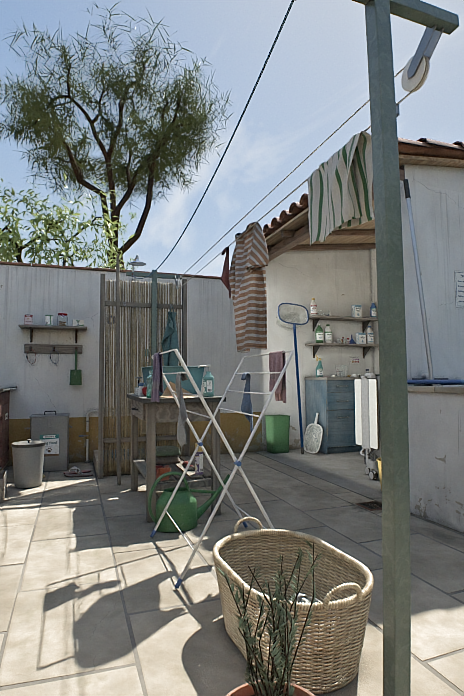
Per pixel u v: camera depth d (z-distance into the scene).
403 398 0.961
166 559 2.082
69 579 1.863
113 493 3.294
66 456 4.115
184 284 4.132
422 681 1.199
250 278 2.268
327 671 1.154
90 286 4.670
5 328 4.369
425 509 2.649
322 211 1.668
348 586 1.141
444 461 2.521
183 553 2.155
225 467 4.277
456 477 2.436
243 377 2.409
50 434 4.081
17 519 2.662
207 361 5.047
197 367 3.065
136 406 3.081
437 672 1.240
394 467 0.943
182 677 1.238
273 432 5.025
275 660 0.746
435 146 3.169
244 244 2.495
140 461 3.297
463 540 2.271
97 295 4.688
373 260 5.828
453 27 1.112
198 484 2.750
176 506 2.464
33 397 4.417
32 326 4.271
